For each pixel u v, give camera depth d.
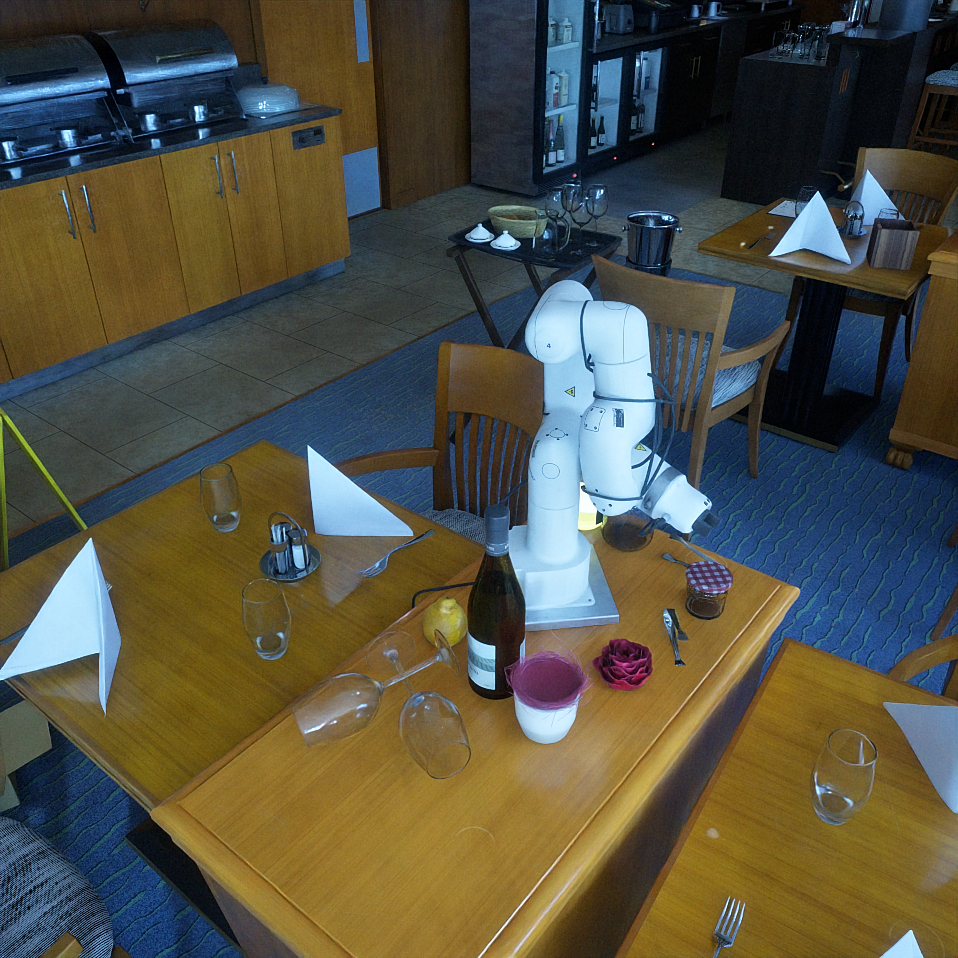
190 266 4.319
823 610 2.735
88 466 3.434
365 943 0.986
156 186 4.038
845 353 4.266
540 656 1.228
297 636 1.562
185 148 4.059
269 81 5.183
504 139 6.350
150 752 1.351
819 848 1.212
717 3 7.945
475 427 2.253
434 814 1.124
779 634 2.646
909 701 1.433
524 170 6.357
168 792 1.290
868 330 4.490
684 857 1.201
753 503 3.216
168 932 1.889
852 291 3.696
